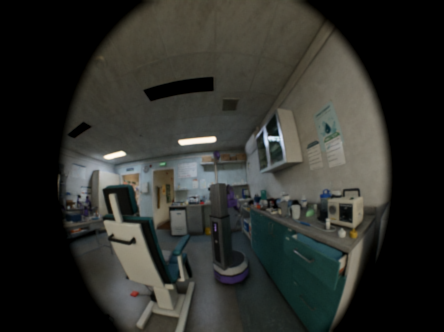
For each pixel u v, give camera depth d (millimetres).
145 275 575
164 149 3326
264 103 1795
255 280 1230
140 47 616
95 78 580
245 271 1283
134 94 1144
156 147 3065
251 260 1720
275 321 598
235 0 418
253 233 1858
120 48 504
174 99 1503
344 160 631
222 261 1257
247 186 4023
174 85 1239
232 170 4042
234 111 2017
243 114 2123
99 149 2106
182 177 3855
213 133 2812
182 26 585
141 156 3497
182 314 716
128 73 810
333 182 772
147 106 1465
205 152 4033
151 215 3590
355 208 361
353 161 538
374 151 333
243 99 1705
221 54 943
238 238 2742
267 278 1214
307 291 496
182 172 3875
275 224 1082
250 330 574
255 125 2559
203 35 714
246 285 1168
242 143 3636
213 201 1449
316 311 355
